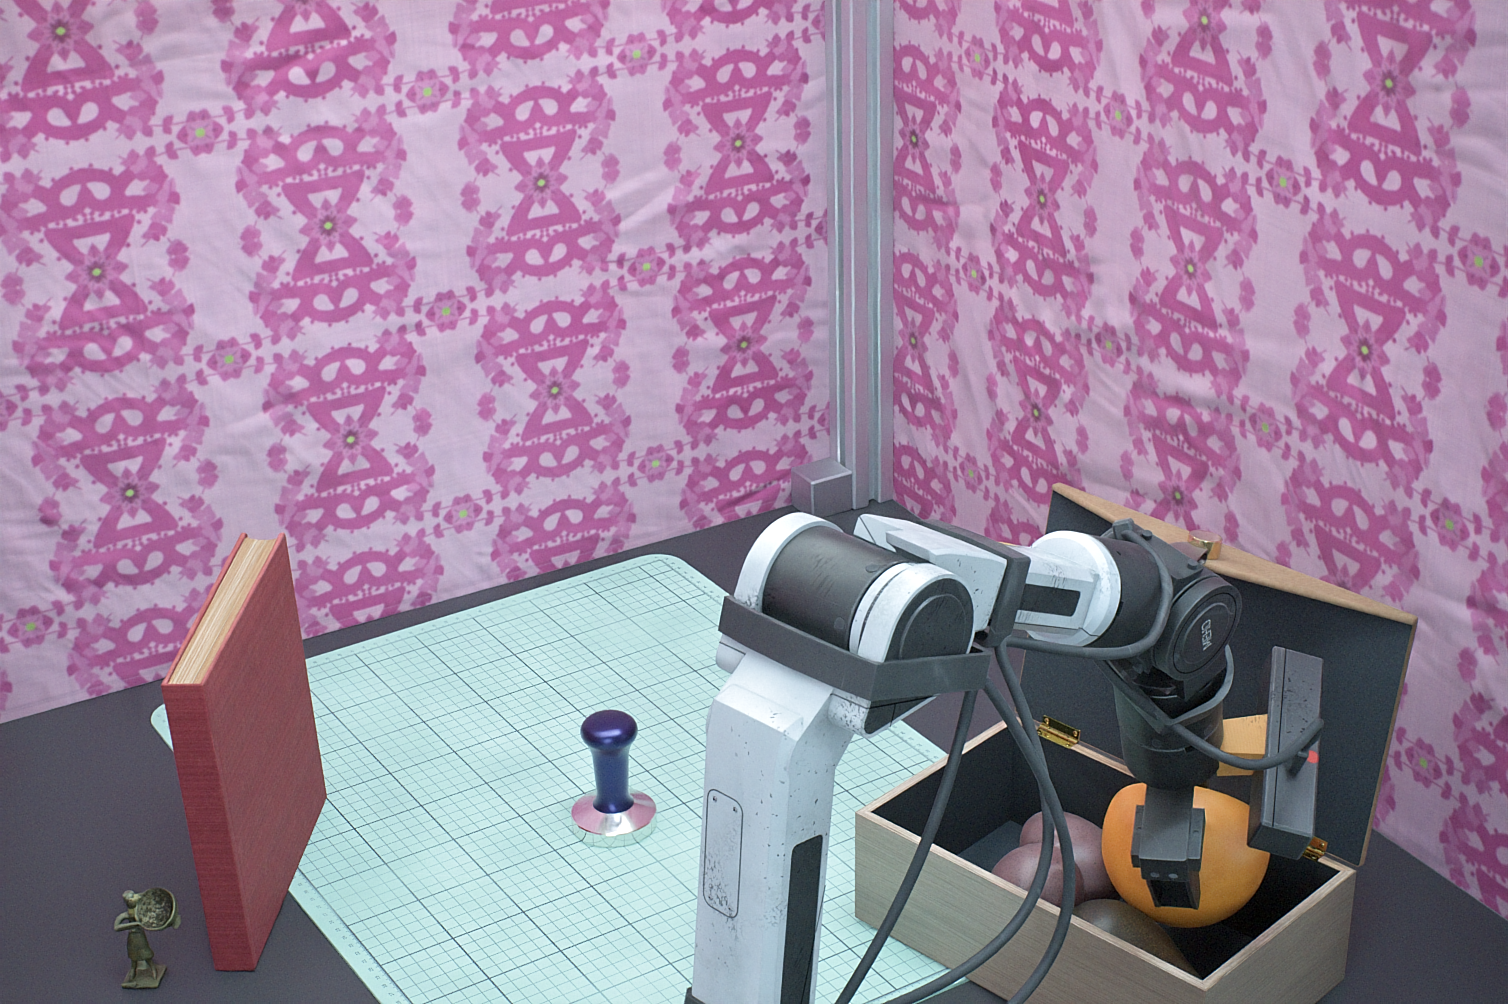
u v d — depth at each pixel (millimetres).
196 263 1763
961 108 1881
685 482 2050
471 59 1811
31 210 1689
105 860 1656
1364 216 1518
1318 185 1548
